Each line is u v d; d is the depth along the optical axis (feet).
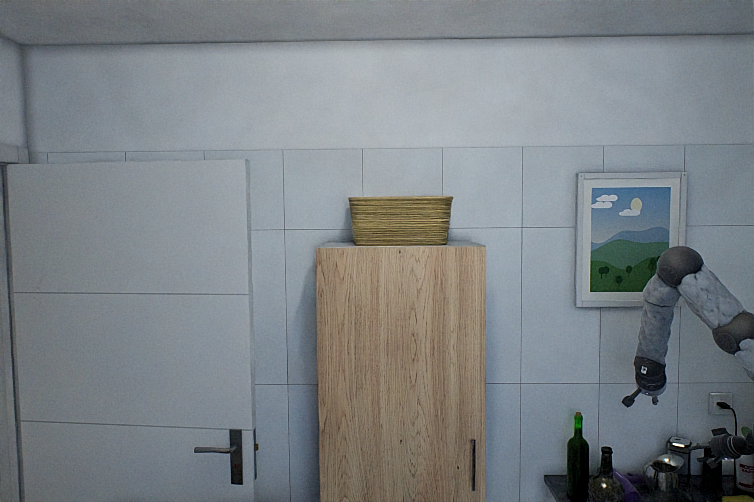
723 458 6.152
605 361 6.911
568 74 6.696
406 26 6.229
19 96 6.749
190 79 6.794
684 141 6.722
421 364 5.857
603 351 6.903
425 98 6.751
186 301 6.334
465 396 5.871
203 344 6.344
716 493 6.471
